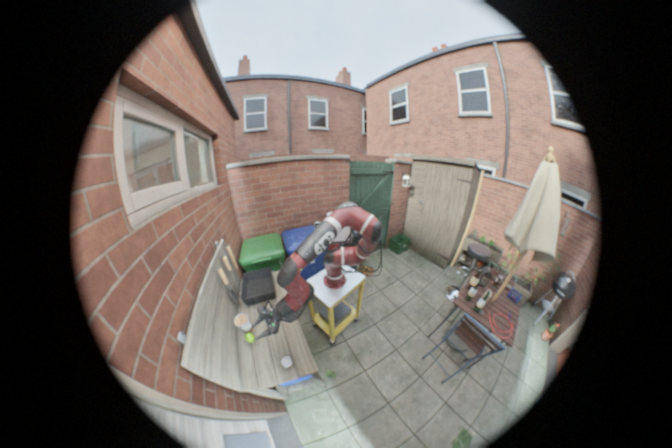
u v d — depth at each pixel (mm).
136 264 155
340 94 5203
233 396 274
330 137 5902
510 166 1701
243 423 366
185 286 369
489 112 1656
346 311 1367
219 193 1002
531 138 994
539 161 990
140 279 158
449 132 2901
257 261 1204
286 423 473
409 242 2847
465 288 994
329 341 1303
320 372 974
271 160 1429
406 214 2901
